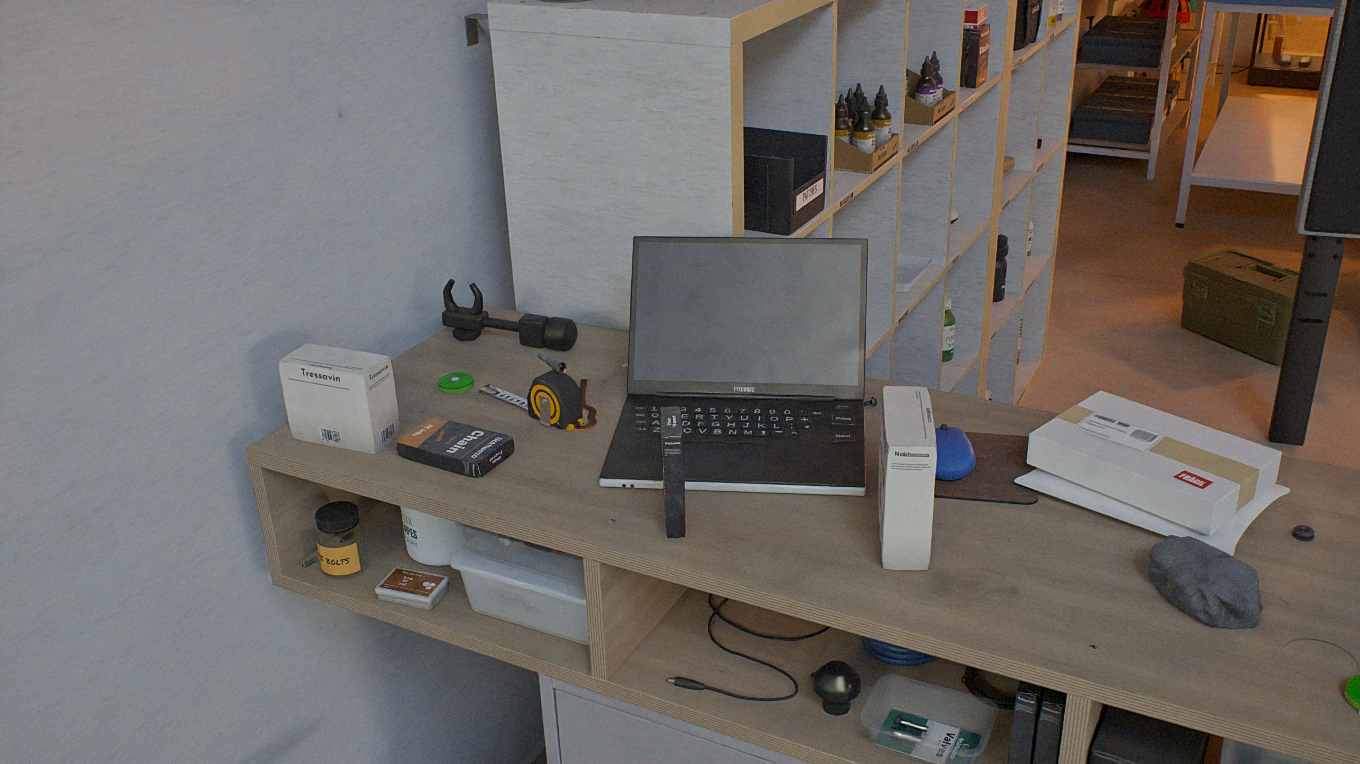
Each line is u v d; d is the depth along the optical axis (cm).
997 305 355.5
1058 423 151.9
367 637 205.4
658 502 150.3
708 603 164.0
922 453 129.9
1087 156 611.5
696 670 152.2
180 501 165.6
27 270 140.2
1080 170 592.2
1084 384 397.3
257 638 182.9
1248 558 136.3
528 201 197.5
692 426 163.2
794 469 152.7
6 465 142.3
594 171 189.6
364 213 186.6
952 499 148.8
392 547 178.1
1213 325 420.2
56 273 143.4
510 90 190.8
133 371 155.2
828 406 166.9
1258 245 499.1
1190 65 635.2
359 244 186.9
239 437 172.7
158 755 170.2
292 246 175.0
